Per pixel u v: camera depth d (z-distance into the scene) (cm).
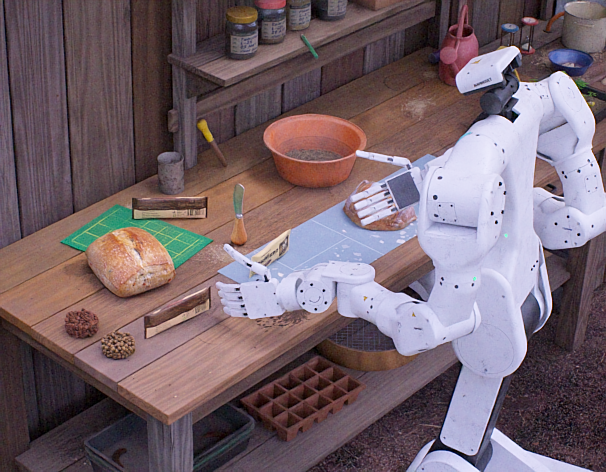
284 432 359.0
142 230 330.1
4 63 320.1
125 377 297.2
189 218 353.1
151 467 306.6
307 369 381.2
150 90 361.5
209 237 345.7
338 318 333.6
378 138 392.8
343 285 295.5
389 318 283.8
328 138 382.1
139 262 320.0
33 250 338.2
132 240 324.2
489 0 471.1
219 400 308.7
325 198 363.6
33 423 374.6
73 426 365.4
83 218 351.6
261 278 330.5
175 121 366.7
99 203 358.1
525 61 464.9
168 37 359.1
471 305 271.5
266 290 303.7
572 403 425.0
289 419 365.1
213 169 375.0
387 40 434.1
